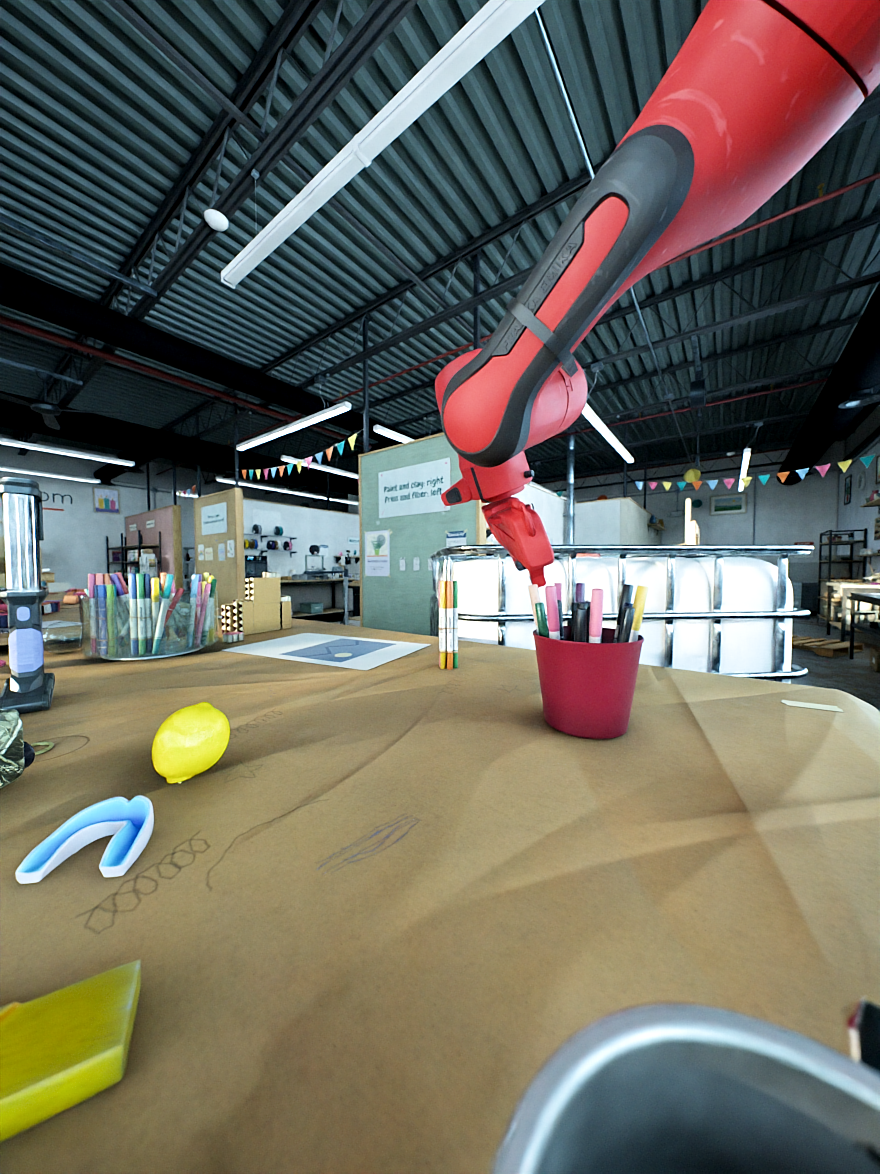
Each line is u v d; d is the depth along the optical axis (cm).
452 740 44.2
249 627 116.1
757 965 19.1
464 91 217.2
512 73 209.4
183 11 183.3
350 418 508.0
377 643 101.2
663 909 22.3
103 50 199.6
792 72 20.3
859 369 344.8
